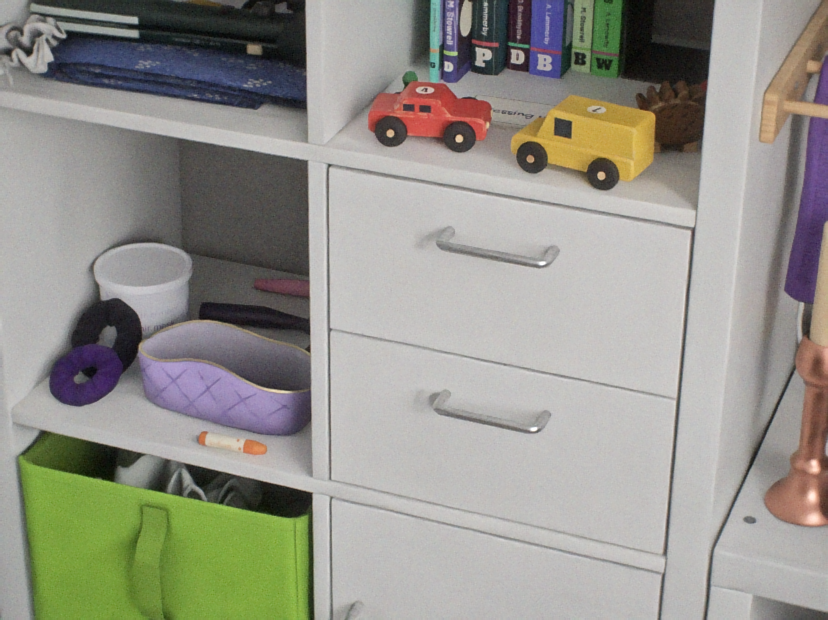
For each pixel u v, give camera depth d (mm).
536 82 1914
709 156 1642
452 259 1779
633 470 1808
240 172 2317
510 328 1789
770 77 1662
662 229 1689
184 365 2023
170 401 2038
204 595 2052
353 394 1885
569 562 1880
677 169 1742
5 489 2105
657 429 1779
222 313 2203
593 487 1832
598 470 1822
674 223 1682
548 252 1723
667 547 1831
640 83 1915
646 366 1755
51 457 2128
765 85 1647
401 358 1847
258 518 1981
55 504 2069
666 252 1698
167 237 2323
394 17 1880
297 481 1956
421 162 1748
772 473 1924
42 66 1870
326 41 1736
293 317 2200
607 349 1761
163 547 2042
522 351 1795
